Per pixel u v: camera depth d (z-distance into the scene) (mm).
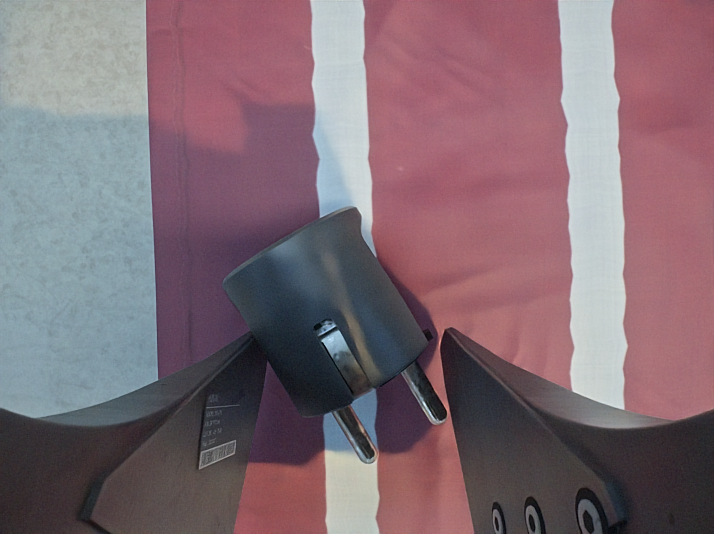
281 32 156
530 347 155
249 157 158
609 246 153
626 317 153
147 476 68
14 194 163
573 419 68
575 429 65
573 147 153
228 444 107
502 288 155
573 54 152
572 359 154
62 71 161
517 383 92
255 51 157
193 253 159
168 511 76
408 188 156
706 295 152
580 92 152
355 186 156
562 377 155
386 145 156
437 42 154
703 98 151
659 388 153
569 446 66
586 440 62
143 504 67
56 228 162
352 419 134
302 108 157
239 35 157
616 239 153
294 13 156
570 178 153
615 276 153
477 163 154
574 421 67
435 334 156
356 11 155
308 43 156
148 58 159
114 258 161
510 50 153
